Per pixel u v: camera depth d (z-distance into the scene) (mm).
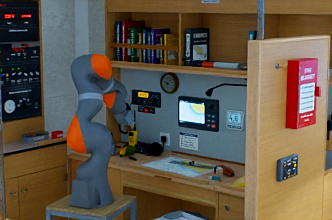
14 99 4231
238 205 3513
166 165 4027
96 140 3544
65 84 4922
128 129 4240
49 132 4850
